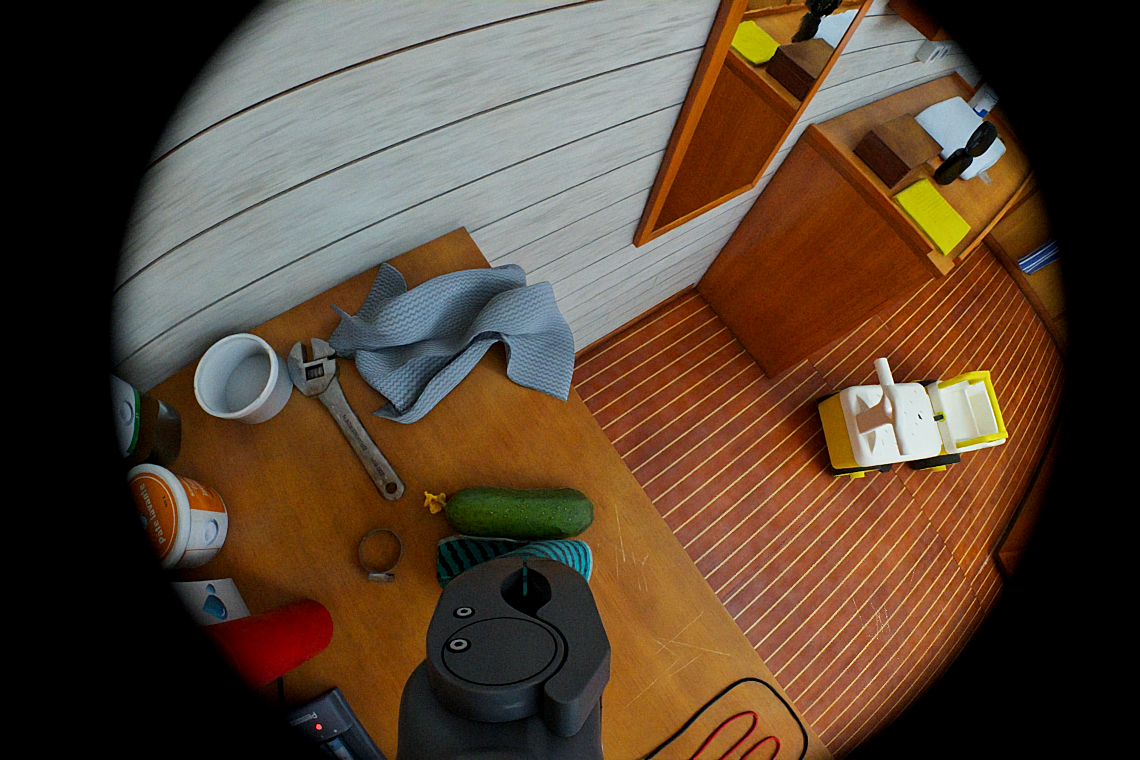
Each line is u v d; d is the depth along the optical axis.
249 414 0.385
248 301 0.417
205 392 0.383
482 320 0.427
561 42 0.388
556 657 0.124
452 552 0.390
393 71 0.318
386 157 0.385
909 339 1.685
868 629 1.232
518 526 0.375
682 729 0.360
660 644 0.390
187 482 0.340
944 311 1.777
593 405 1.401
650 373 1.471
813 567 1.292
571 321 1.106
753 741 0.362
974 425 1.275
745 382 1.506
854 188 0.904
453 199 0.488
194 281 0.352
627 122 0.556
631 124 0.564
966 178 0.948
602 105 0.500
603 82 0.467
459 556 0.393
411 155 0.401
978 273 1.915
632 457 1.353
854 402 1.239
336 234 0.424
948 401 1.335
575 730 0.104
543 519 0.377
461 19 0.313
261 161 0.309
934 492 1.441
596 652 0.127
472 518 0.373
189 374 0.421
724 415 1.448
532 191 0.564
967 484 1.471
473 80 0.370
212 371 0.398
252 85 0.256
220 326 0.417
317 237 0.411
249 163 0.303
